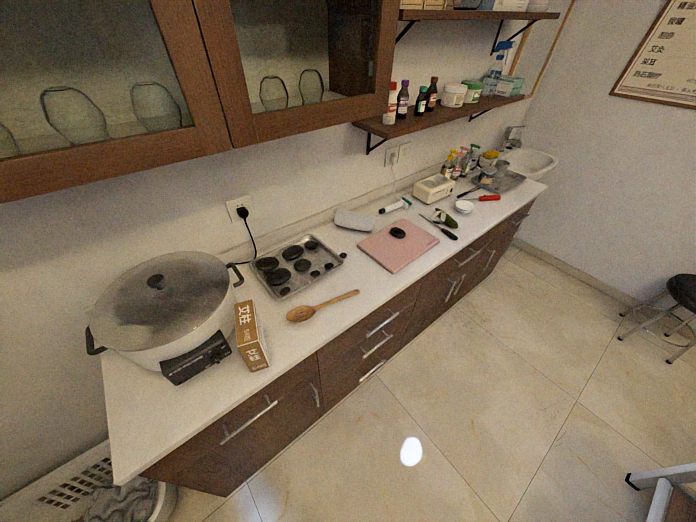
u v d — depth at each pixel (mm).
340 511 1120
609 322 1826
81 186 628
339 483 1186
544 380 1532
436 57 1095
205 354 657
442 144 1481
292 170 966
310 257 1036
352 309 864
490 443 1304
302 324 821
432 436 1322
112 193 672
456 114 1067
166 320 609
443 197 1367
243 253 1017
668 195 1555
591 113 1666
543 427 1358
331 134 984
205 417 631
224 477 950
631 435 1338
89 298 778
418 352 1646
